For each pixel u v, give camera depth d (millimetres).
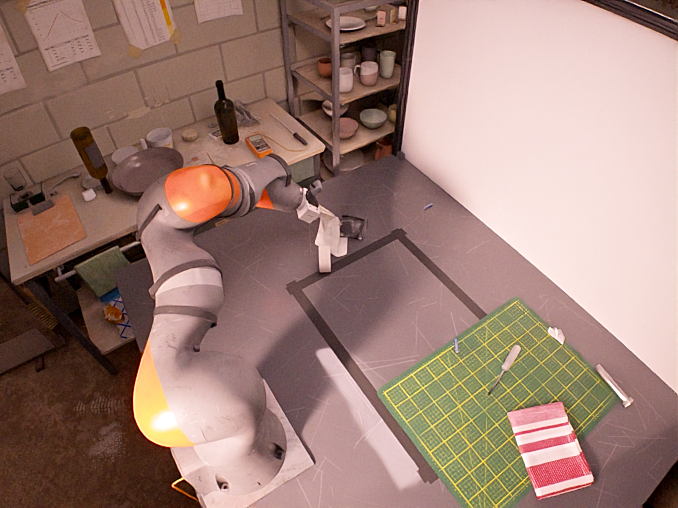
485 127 1368
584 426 1059
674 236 958
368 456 1025
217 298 797
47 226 1491
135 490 1638
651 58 832
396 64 2093
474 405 1109
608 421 1068
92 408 1872
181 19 1624
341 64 1982
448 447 1034
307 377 1168
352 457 1023
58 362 2025
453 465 1004
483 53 1237
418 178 1758
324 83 1944
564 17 965
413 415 1092
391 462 1014
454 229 1559
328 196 1678
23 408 1847
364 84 1923
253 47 1902
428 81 1505
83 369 2005
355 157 2394
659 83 841
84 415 1846
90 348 1776
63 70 1472
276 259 1457
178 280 760
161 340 721
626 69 893
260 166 1121
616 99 948
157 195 824
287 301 1341
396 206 1641
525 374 1167
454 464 1006
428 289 1375
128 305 1322
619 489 946
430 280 1399
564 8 953
